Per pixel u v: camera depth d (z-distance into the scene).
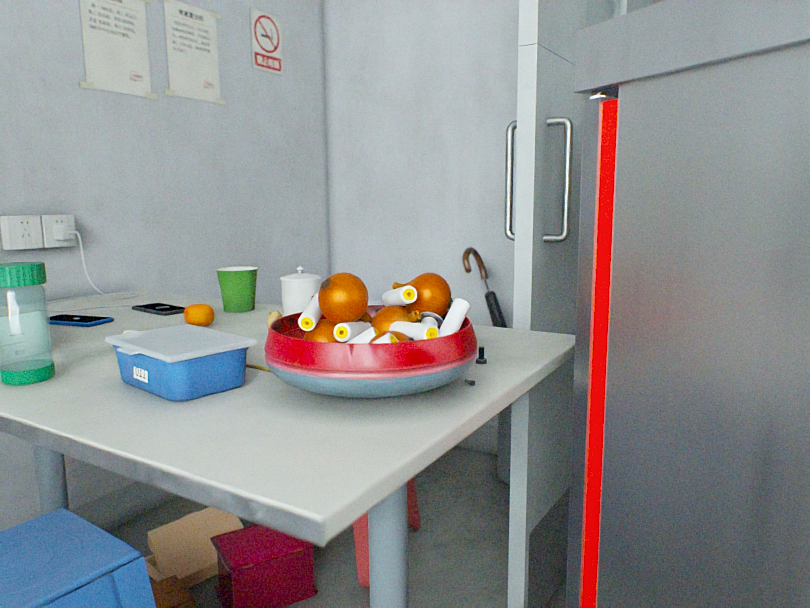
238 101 2.210
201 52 2.053
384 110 2.484
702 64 0.633
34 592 0.870
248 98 2.250
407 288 0.854
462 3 2.248
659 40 0.667
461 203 2.364
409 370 0.731
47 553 0.967
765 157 0.589
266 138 2.343
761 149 0.591
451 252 2.417
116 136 1.817
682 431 0.697
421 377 0.738
